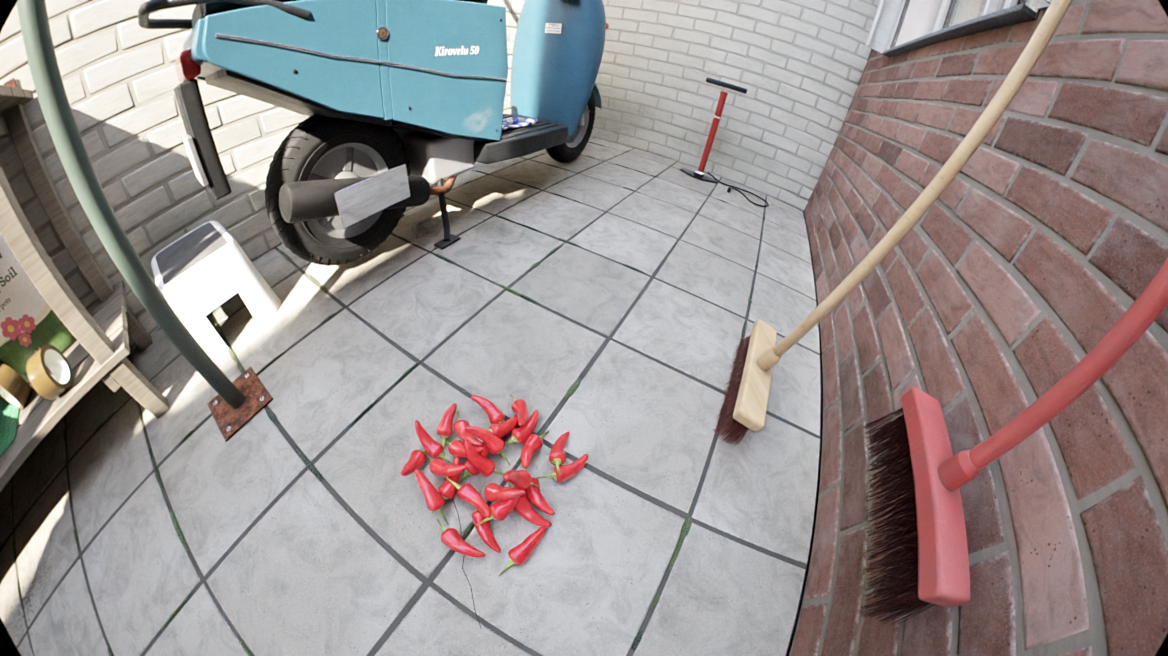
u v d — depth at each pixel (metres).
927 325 0.426
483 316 0.793
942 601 0.148
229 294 0.558
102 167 0.278
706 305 0.941
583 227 1.171
